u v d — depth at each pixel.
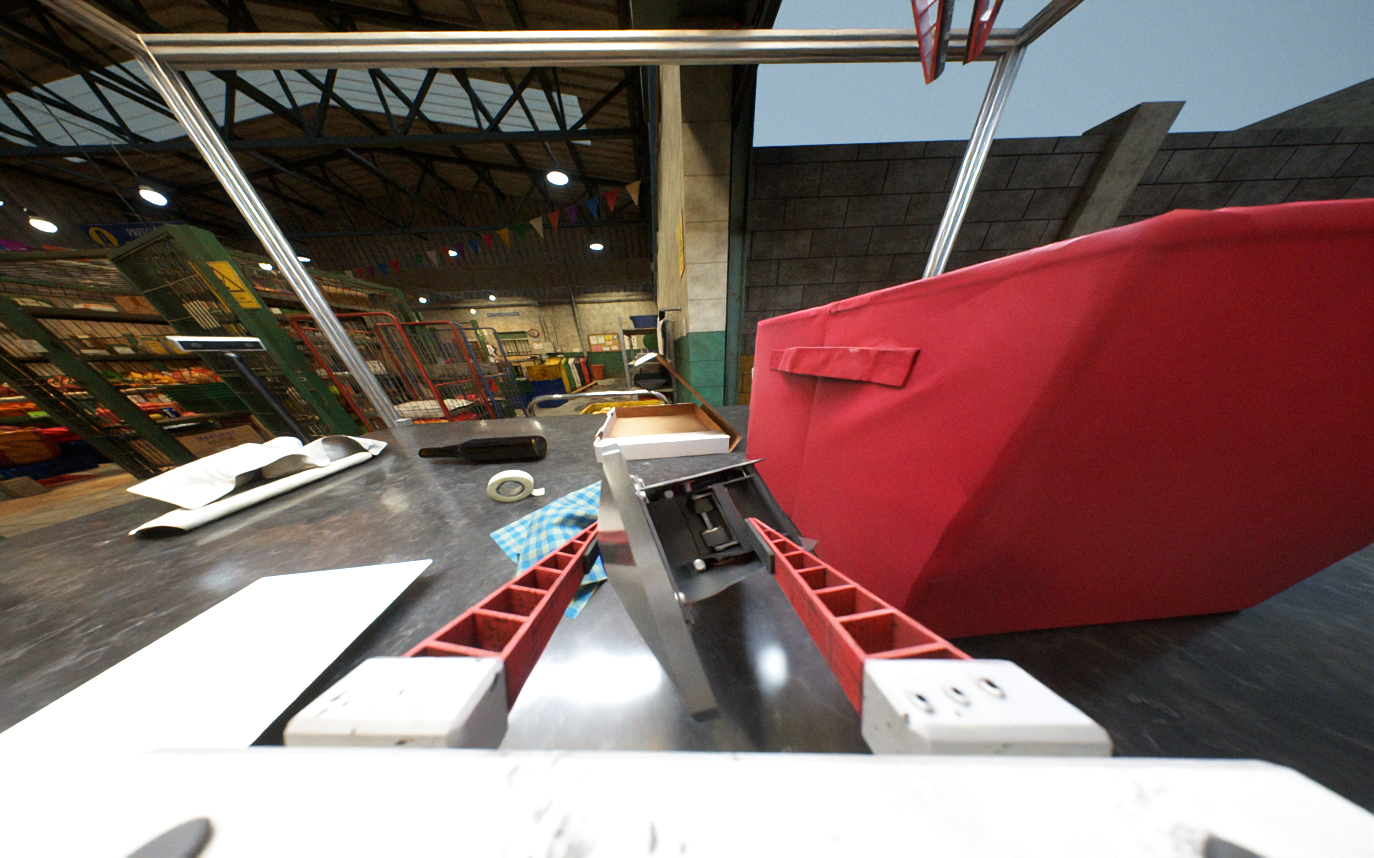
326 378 1.989
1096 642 0.165
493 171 5.704
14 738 0.133
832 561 0.212
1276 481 0.108
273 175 5.268
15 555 0.299
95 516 0.375
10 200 4.484
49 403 1.858
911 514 0.137
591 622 0.193
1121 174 1.557
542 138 3.445
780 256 1.730
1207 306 0.071
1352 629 0.166
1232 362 0.079
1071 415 0.087
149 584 0.248
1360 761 0.116
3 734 0.135
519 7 2.837
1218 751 0.121
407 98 4.044
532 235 7.035
